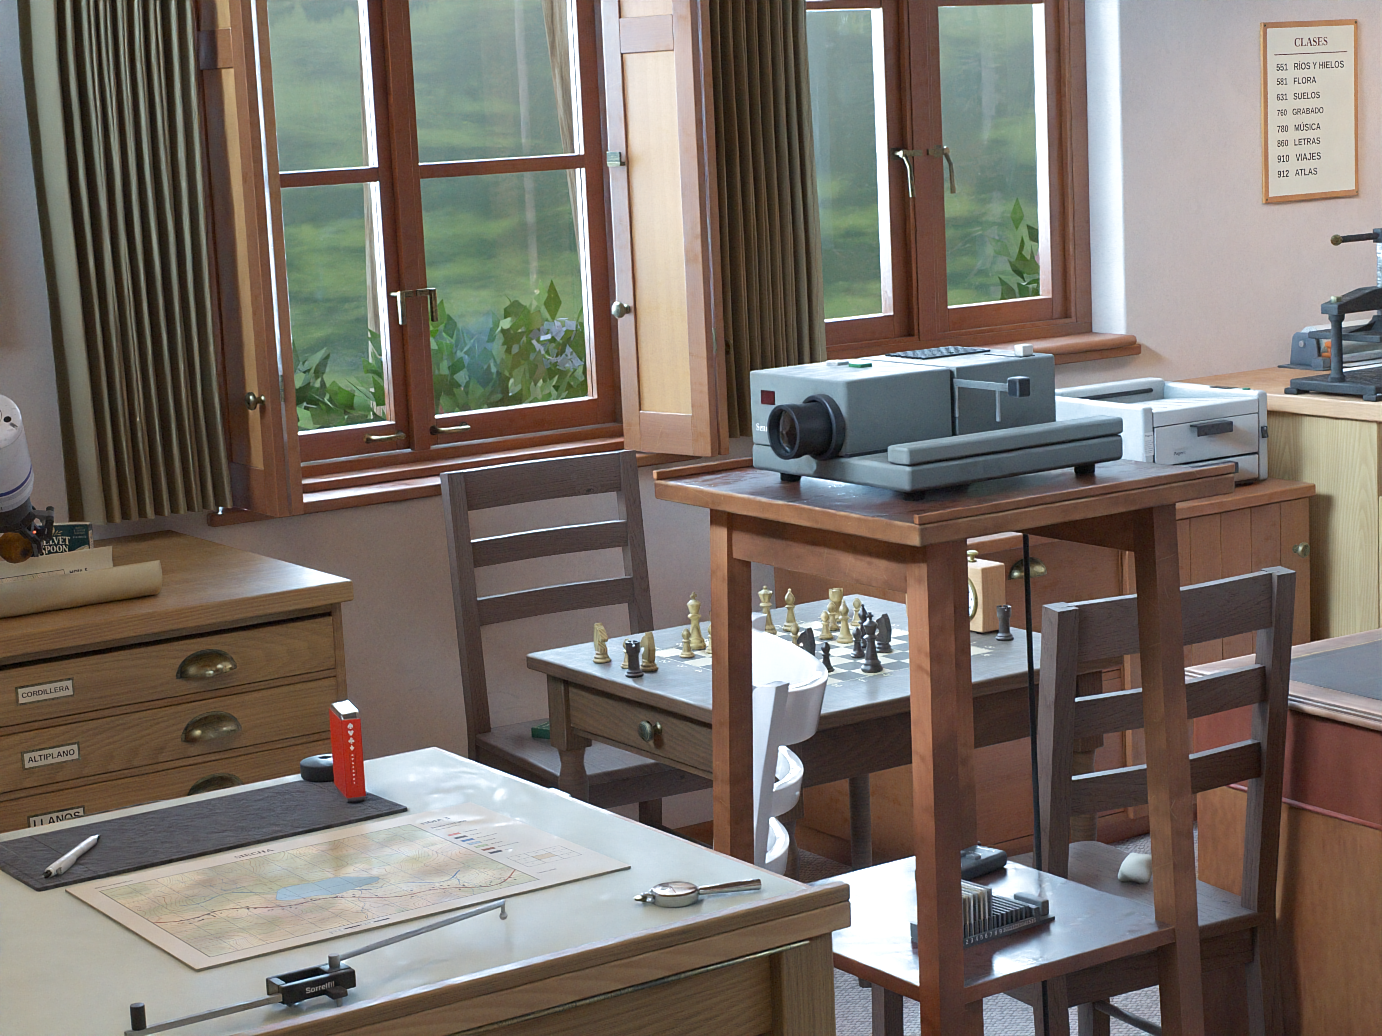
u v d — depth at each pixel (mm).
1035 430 2696
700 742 4065
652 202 5324
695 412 5321
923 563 2571
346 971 2208
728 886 2442
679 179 5262
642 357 5411
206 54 4793
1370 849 3624
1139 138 6139
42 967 2332
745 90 5378
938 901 2611
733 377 5440
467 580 4977
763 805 3200
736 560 2861
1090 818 4262
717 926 2336
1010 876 3001
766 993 2418
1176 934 2800
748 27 5382
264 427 4795
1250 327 6409
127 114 4653
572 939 2339
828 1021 2440
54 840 2726
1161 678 2758
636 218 5363
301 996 2186
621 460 5134
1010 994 3646
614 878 2514
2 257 4664
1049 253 6207
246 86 4671
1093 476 2747
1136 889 3855
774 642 3511
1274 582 3608
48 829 2786
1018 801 5449
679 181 5263
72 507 4754
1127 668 5563
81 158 4610
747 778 2909
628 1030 2336
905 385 2724
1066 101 6153
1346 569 5851
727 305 5415
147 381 4739
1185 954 2810
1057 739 3475
